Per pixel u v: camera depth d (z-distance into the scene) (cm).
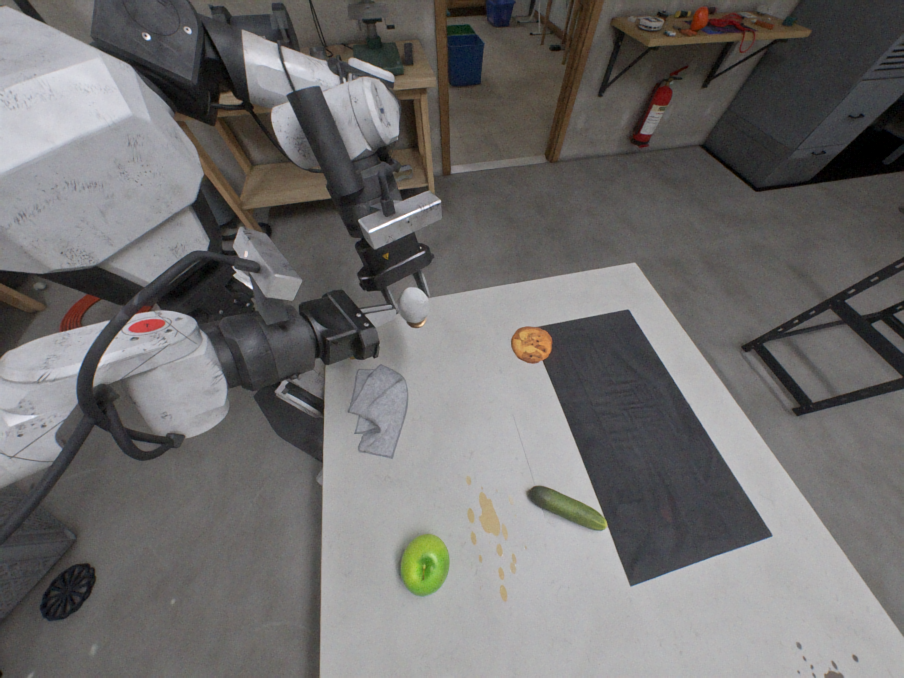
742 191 237.2
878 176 251.0
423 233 207.8
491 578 47.4
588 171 250.3
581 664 42.3
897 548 114.0
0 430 18.6
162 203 39.3
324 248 199.3
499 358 68.2
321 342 35.0
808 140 207.9
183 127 144.6
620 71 208.5
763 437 136.1
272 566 110.2
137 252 40.1
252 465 128.5
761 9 186.3
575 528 51.0
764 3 192.2
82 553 111.6
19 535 102.9
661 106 220.1
